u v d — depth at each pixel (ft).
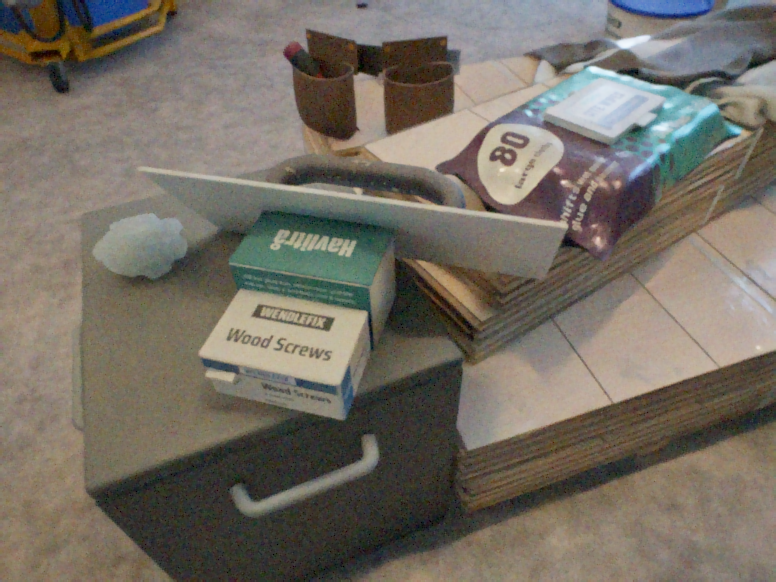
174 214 1.989
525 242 1.377
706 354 2.127
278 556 1.891
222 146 4.666
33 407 2.796
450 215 1.297
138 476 1.273
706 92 2.495
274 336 1.341
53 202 4.125
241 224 1.783
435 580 2.166
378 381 1.438
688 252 2.550
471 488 2.030
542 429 1.936
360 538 2.082
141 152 4.630
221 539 1.641
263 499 1.445
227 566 1.783
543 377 2.058
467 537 2.285
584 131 1.838
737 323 2.227
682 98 2.034
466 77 3.992
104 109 5.236
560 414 1.940
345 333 1.343
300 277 1.368
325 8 7.234
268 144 4.670
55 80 5.347
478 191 1.862
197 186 1.475
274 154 4.548
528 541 2.266
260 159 4.496
